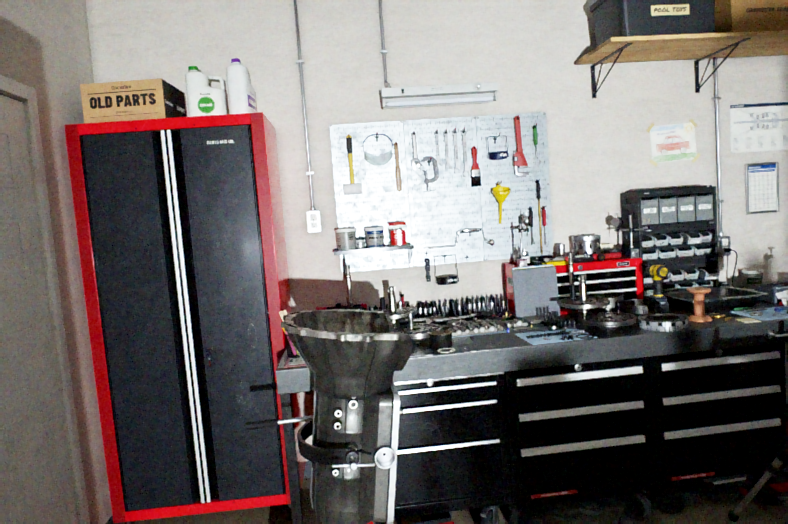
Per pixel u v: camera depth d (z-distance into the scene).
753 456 2.484
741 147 3.238
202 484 2.632
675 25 2.728
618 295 2.847
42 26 2.410
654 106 3.174
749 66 3.208
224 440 2.630
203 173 2.530
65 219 2.484
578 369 2.375
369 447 1.719
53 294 2.307
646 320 2.435
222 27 2.930
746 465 2.485
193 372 2.588
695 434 2.429
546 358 2.319
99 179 2.491
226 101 2.779
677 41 2.732
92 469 2.537
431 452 2.352
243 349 2.606
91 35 2.874
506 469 2.382
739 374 2.454
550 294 2.858
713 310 2.713
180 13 2.905
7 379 1.977
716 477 2.476
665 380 2.424
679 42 2.752
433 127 3.070
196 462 2.649
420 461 2.351
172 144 2.530
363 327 2.012
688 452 2.460
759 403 2.474
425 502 2.371
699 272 3.086
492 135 3.084
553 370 2.368
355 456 1.654
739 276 3.300
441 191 3.081
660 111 3.180
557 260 2.965
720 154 3.232
